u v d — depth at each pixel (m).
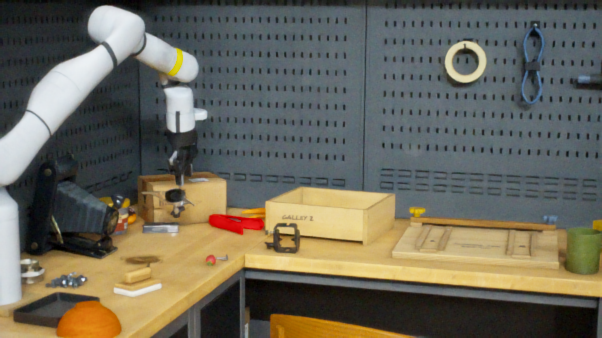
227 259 2.366
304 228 2.580
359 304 3.001
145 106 3.023
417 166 2.815
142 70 3.006
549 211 2.731
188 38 2.947
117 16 2.115
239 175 2.967
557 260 2.317
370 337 2.200
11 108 2.345
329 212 2.545
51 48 2.507
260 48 2.888
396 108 2.804
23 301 1.978
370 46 2.796
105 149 2.826
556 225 2.732
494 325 2.893
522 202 2.748
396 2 2.754
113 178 3.060
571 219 2.718
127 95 2.946
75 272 2.180
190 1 2.925
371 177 2.858
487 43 2.781
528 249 2.423
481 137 2.750
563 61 2.731
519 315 2.868
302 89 2.956
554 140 2.695
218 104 2.954
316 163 2.898
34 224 2.380
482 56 2.670
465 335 2.923
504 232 2.608
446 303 2.923
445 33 2.730
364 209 2.514
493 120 2.733
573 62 2.724
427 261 2.370
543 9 2.647
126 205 2.618
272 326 2.379
